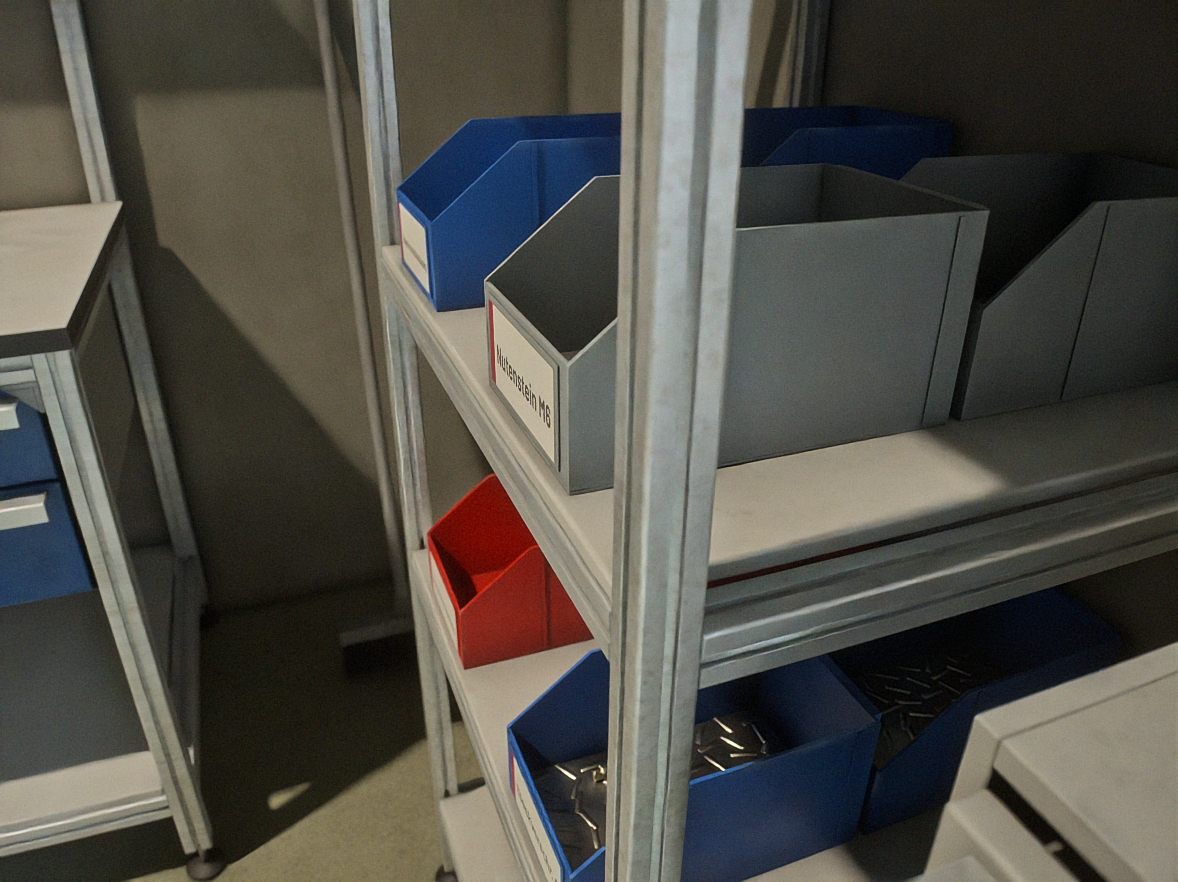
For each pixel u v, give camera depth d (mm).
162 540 1796
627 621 356
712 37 261
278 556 1907
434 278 673
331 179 1614
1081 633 735
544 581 837
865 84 902
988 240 652
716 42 255
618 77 1469
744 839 621
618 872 428
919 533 940
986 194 633
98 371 1310
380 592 1985
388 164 847
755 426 460
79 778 1243
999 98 744
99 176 1445
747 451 465
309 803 1458
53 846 1365
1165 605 671
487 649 849
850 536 412
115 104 1435
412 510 1011
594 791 697
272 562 1908
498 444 519
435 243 661
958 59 778
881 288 451
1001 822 258
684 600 348
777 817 624
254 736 1591
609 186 528
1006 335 498
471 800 1225
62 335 902
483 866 1129
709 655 367
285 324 1699
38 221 1337
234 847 1376
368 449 1876
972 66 765
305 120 1554
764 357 443
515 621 847
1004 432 503
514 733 695
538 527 467
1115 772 254
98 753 1287
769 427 464
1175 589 660
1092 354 532
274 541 1889
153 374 1606
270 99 1519
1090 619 724
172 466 1693
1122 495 463
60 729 1328
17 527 1005
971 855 257
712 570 389
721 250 286
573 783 704
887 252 442
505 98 1663
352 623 1713
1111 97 644
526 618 850
